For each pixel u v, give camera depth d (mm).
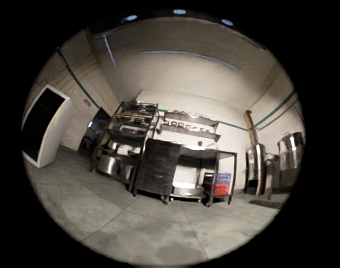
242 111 2036
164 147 993
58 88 646
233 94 1783
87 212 203
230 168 1379
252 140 1515
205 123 1768
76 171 687
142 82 2291
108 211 332
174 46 1027
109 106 2948
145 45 1045
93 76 1568
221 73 1356
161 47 1094
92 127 6050
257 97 1206
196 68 1496
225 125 1851
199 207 676
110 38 641
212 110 2081
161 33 700
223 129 1801
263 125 1112
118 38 716
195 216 471
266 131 1004
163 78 2049
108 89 2523
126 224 264
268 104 844
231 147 1586
